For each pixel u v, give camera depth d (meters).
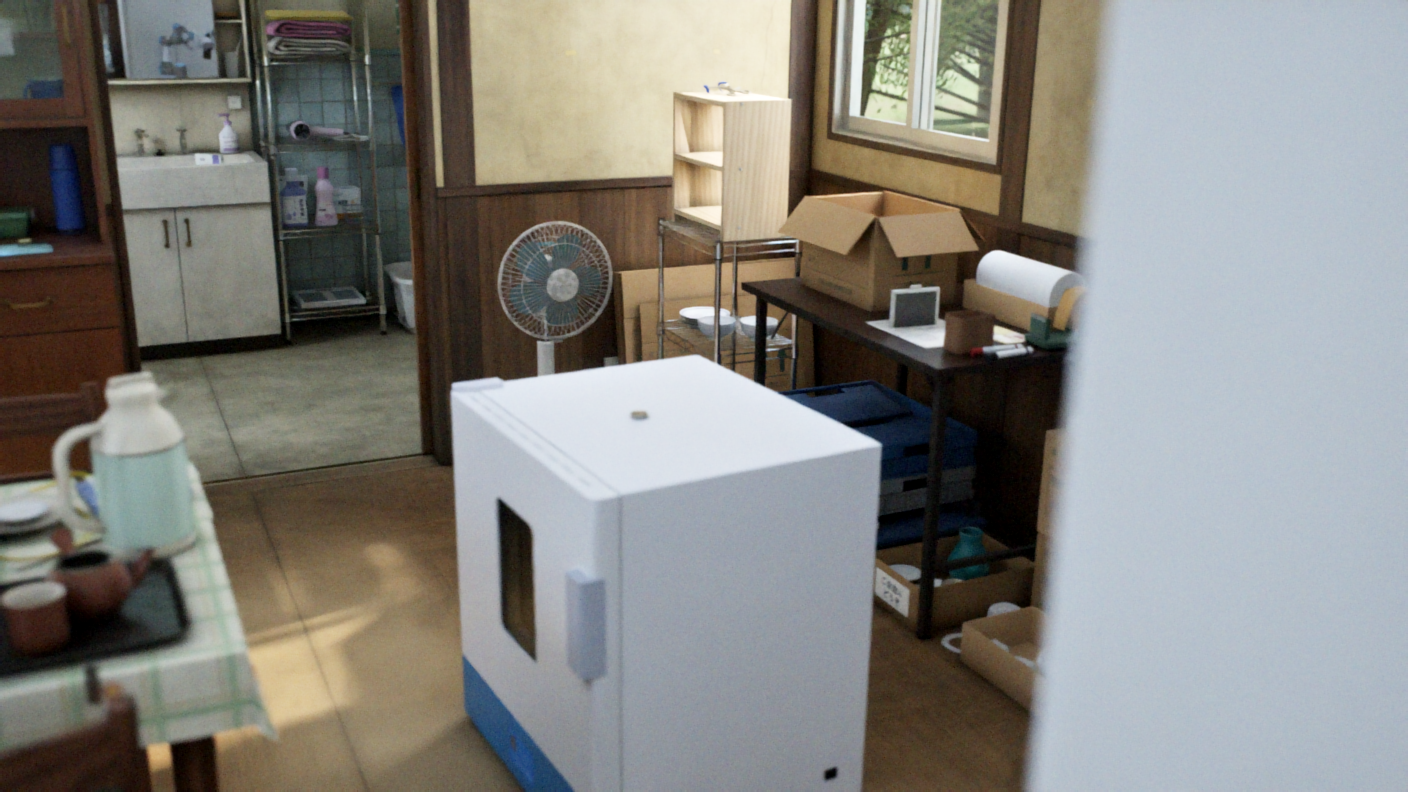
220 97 5.971
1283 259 0.585
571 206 4.499
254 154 5.948
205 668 1.750
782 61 4.684
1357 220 0.550
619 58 4.426
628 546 2.253
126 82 5.672
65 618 1.742
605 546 2.230
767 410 2.662
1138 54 0.648
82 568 1.884
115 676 1.705
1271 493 0.607
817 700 2.571
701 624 2.377
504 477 2.544
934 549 3.320
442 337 4.430
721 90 4.220
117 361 3.558
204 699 1.759
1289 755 0.616
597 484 2.261
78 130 3.786
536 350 4.591
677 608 2.341
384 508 4.186
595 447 2.436
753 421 2.594
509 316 4.157
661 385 2.818
